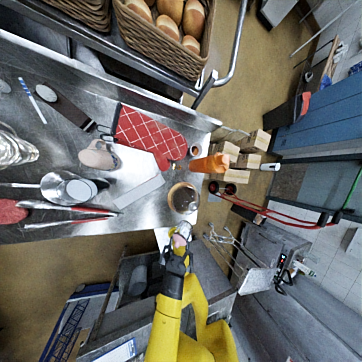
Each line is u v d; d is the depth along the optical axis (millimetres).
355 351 922
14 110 253
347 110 1143
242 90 1457
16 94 249
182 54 278
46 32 400
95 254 1203
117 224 409
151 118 336
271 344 1481
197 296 427
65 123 292
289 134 1627
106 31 251
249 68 1420
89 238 1141
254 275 964
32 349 1177
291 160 1929
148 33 243
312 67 1698
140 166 393
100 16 227
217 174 1250
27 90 253
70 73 241
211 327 384
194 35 309
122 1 244
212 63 1217
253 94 1546
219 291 902
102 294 1174
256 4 1256
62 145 299
